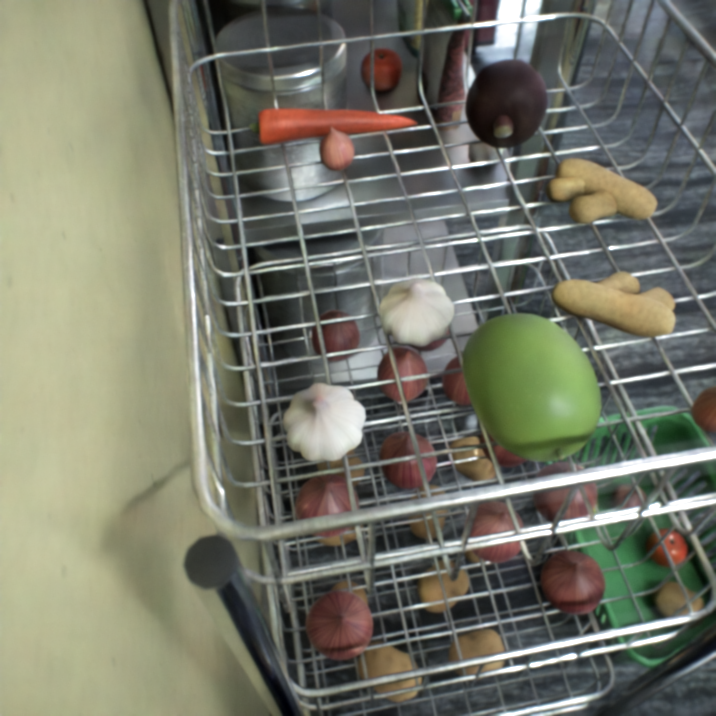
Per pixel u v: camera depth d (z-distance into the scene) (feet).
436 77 2.910
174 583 1.439
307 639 3.269
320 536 2.129
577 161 1.660
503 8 6.548
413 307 1.387
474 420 3.946
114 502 1.098
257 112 2.484
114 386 1.183
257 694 2.523
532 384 1.173
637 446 1.301
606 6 6.539
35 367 0.849
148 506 1.308
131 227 1.468
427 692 3.128
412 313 1.388
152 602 1.248
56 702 0.784
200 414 0.957
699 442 3.347
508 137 1.739
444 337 1.469
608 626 3.065
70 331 0.995
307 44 1.811
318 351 2.511
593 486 2.127
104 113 1.361
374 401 4.031
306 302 3.309
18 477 0.761
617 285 1.455
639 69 1.719
